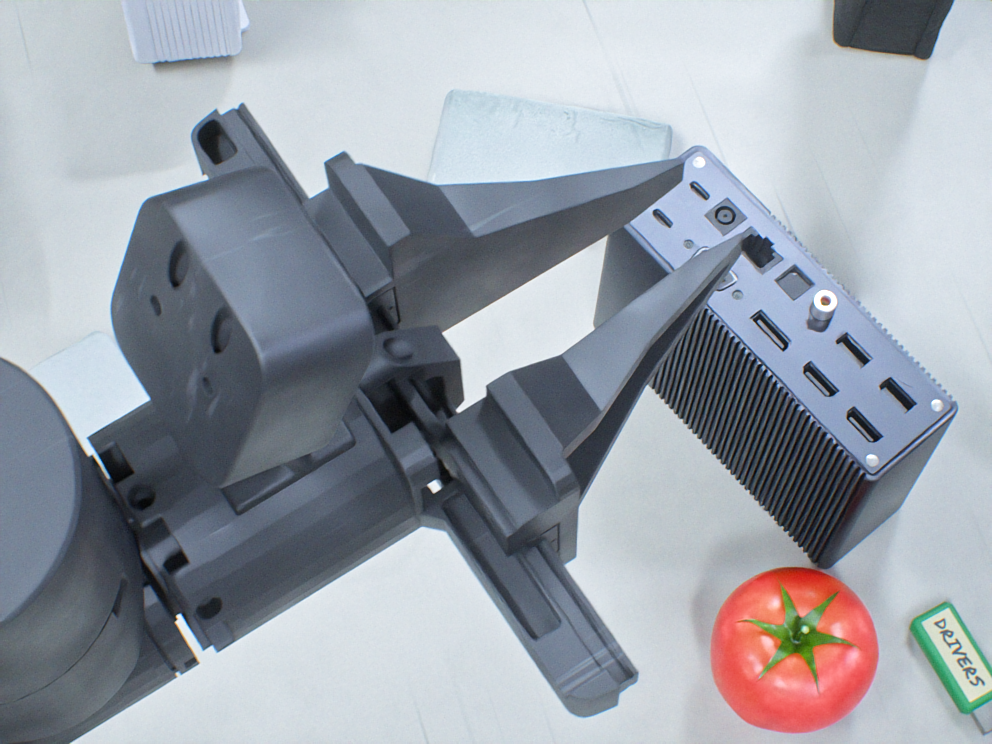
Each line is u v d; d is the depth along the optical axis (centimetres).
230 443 37.6
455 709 71.1
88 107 81.0
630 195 47.8
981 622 73.0
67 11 82.9
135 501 43.1
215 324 36.8
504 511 42.9
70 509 36.4
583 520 74.2
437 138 79.7
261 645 71.9
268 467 38.9
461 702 71.2
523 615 44.2
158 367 39.0
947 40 83.6
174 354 38.3
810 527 72.0
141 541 43.4
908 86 82.6
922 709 71.5
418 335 45.0
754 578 69.7
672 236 69.0
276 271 36.7
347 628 72.2
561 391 44.0
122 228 78.7
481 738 70.7
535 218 46.7
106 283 77.7
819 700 67.3
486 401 43.7
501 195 46.8
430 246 45.6
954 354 77.5
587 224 48.2
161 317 38.3
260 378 35.9
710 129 81.4
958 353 77.5
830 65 82.9
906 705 71.6
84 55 82.0
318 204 46.9
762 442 70.7
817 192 80.3
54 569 36.0
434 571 73.2
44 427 37.0
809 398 66.7
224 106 81.2
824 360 67.3
